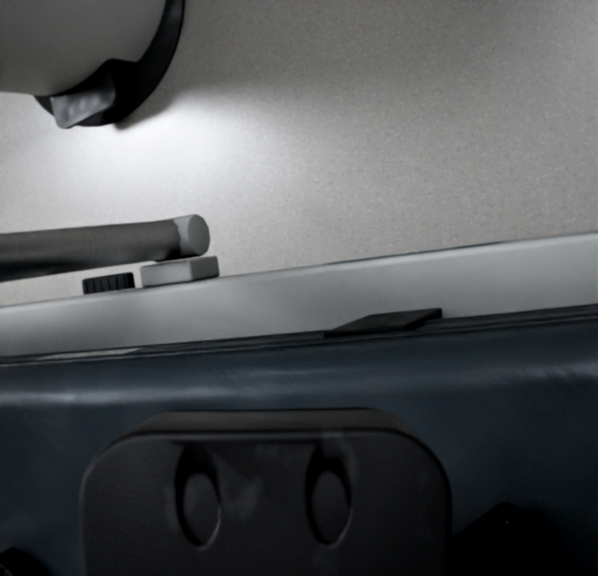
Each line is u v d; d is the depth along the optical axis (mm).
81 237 437
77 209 1354
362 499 100
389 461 100
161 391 397
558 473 311
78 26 1077
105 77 1203
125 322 513
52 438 432
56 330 541
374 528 100
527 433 316
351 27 1103
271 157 1181
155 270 522
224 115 1208
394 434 100
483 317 379
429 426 335
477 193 1052
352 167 1127
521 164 1021
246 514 100
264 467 100
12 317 559
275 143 1176
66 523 435
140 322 507
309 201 1162
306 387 360
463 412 327
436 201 1079
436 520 99
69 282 1379
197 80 1223
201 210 1244
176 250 517
